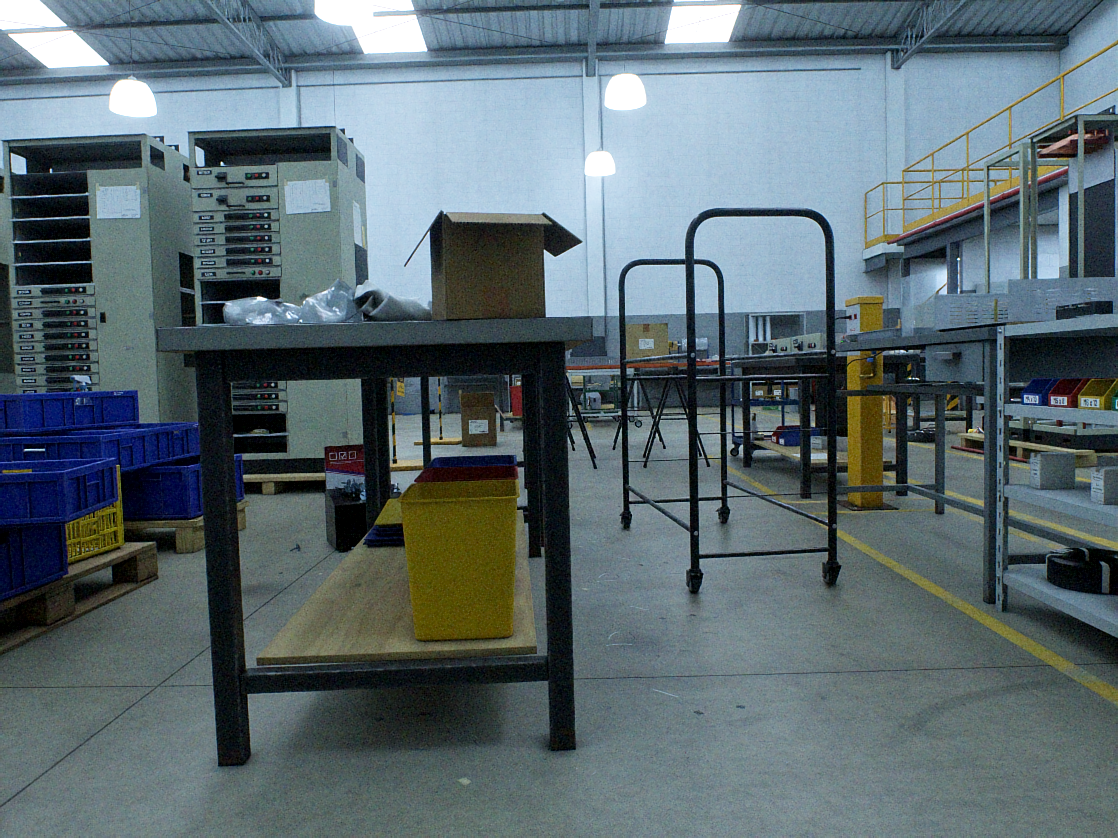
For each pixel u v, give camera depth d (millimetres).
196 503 3707
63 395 3565
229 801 1464
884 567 3043
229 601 1582
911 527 3773
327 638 1753
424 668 1617
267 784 1524
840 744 1625
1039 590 2248
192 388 6086
